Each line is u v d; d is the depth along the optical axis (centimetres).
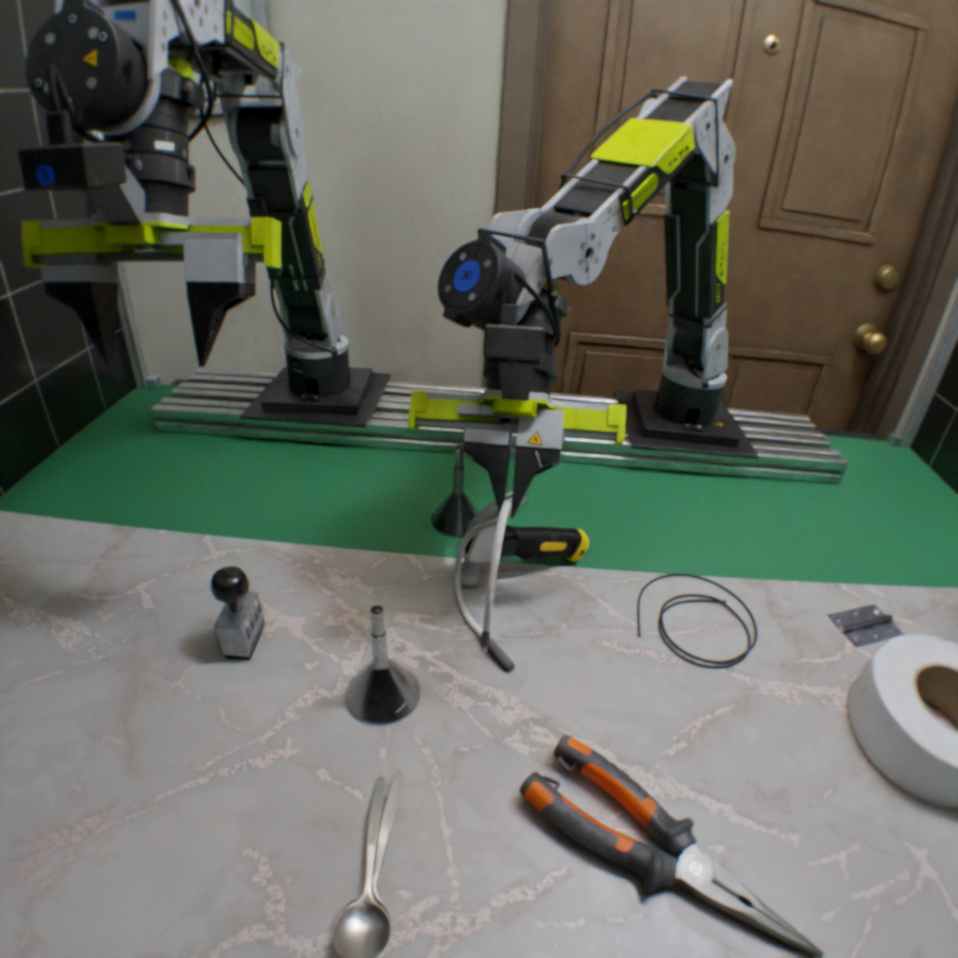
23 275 68.6
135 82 29.4
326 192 112.2
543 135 111.6
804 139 107.9
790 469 82.6
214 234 36.2
